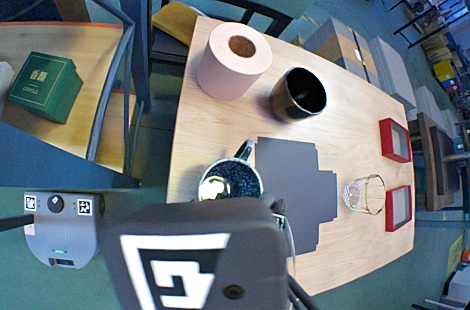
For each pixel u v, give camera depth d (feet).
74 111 1.095
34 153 0.361
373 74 3.111
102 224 2.304
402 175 1.786
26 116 0.955
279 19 1.827
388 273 4.197
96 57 1.207
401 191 1.715
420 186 4.565
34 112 0.910
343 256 1.275
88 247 1.905
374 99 1.831
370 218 1.452
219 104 1.190
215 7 3.954
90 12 2.972
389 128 1.625
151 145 2.947
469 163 1.578
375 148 1.649
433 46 10.142
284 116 1.148
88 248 1.902
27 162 0.332
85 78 1.156
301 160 1.299
